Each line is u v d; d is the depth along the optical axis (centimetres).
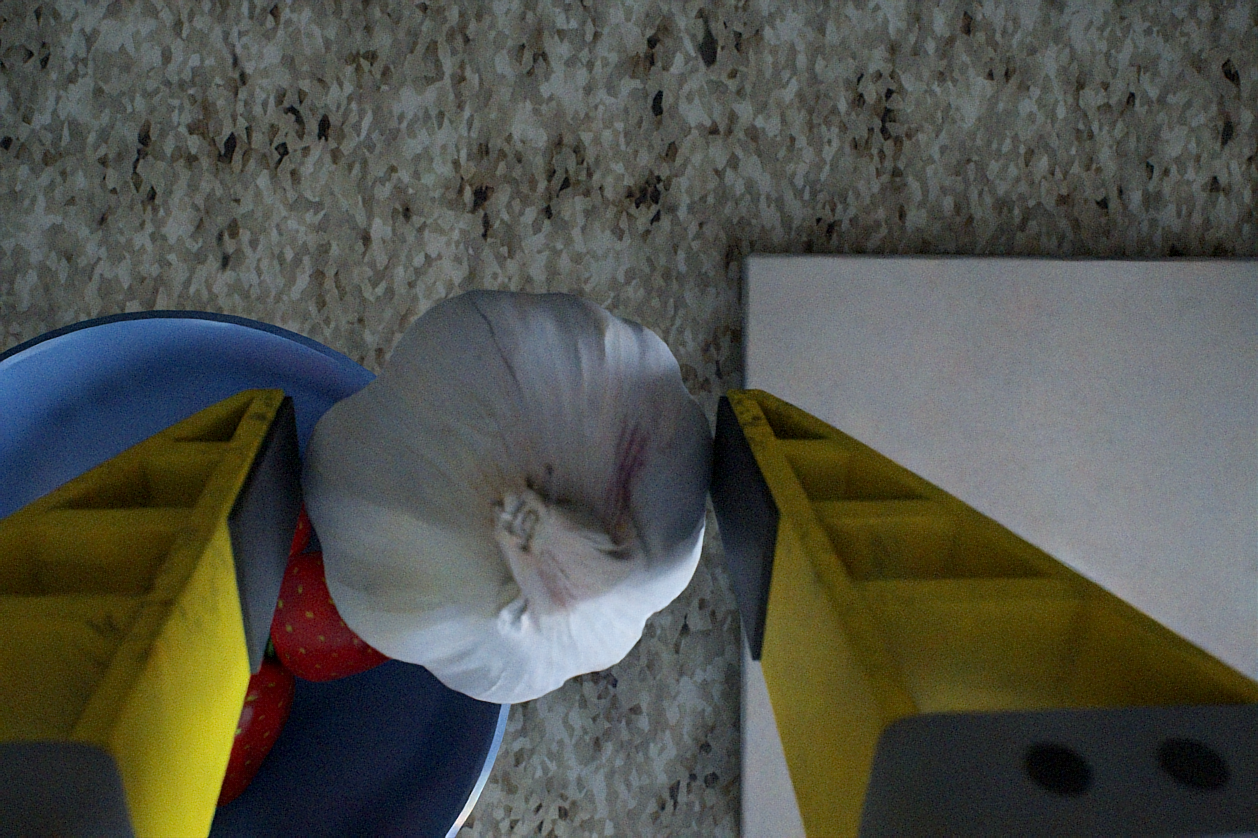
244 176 30.7
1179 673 8.9
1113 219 32.2
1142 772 7.6
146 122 30.5
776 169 31.5
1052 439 30.3
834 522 10.8
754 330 29.7
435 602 11.9
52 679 9.0
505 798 31.5
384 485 11.9
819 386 29.8
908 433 30.0
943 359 30.0
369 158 30.8
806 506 10.9
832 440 12.4
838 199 31.7
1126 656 9.3
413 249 31.0
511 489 11.6
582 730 31.6
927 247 31.9
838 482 12.3
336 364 24.3
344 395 26.4
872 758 8.2
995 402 30.1
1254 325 30.5
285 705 28.4
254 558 11.1
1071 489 30.3
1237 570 30.7
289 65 30.7
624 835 31.8
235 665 10.8
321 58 30.7
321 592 27.6
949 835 7.1
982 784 7.4
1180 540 30.6
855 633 8.9
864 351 29.9
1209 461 30.5
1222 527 30.6
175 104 30.5
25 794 7.0
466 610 11.9
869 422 30.0
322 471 12.3
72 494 10.6
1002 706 10.1
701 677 31.8
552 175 31.2
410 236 31.0
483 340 12.1
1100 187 32.1
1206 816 7.3
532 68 31.1
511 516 10.8
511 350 12.0
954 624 9.6
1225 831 7.2
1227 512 30.6
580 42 31.1
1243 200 32.4
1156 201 32.2
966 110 31.8
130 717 7.8
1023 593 9.6
